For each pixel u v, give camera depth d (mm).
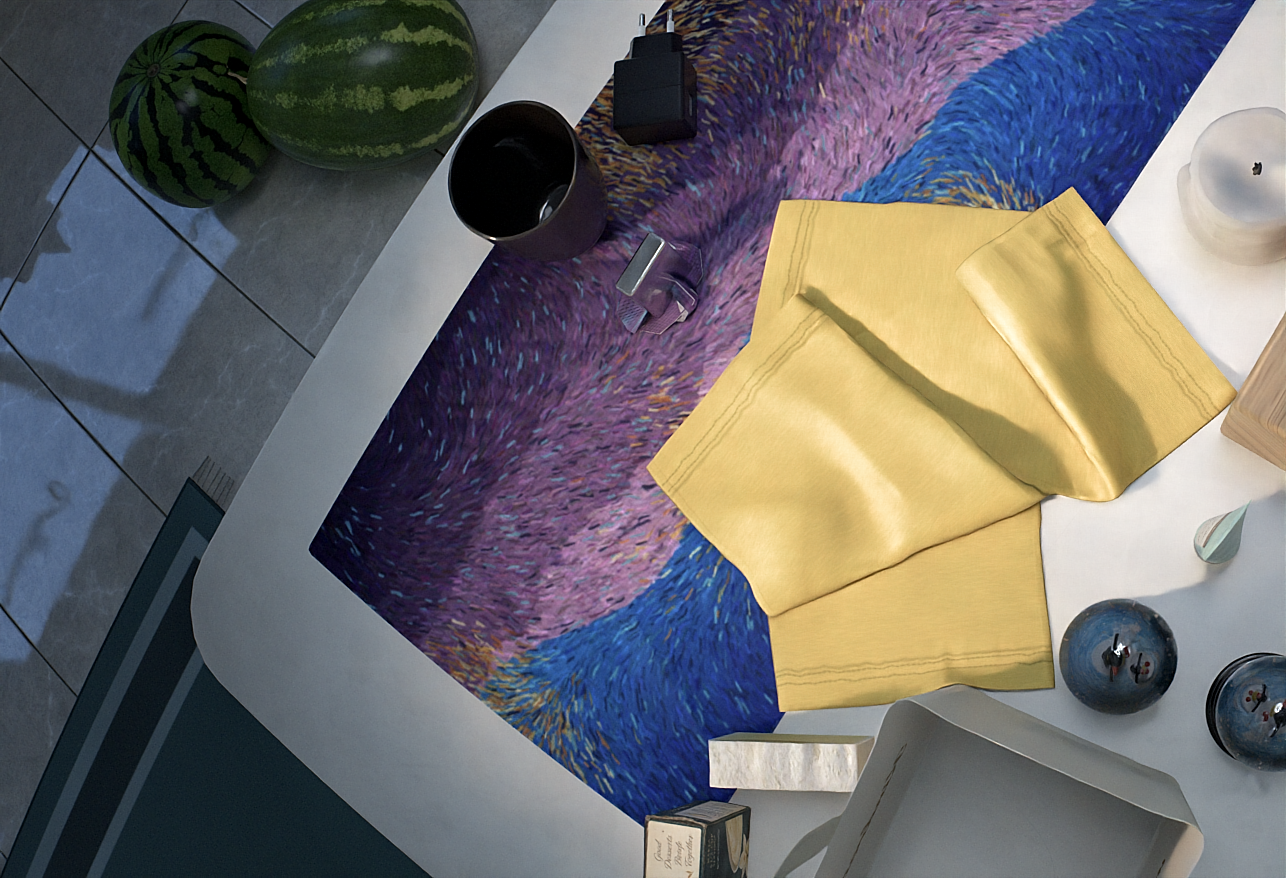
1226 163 760
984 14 854
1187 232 823
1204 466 792
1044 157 833
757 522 774
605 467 795
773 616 773
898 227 822
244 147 1518
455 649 771
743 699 765
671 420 801
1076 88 842
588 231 776
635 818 749
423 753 757
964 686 750
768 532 772
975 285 802
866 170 833
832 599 775
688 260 820
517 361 809
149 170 1448
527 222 814
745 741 698
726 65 850
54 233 1629
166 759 1462
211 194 1522
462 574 781
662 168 835
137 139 1425
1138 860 744
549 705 763
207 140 1462
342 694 765
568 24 860
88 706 1475
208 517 1533
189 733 1470
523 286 820
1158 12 853
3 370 1585
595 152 838
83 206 1637
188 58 1444
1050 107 840
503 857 743
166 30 1466
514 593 778
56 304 1605
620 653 770
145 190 1640
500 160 778
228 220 1626
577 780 754
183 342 1590
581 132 842
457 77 1522
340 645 772
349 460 798
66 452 1558
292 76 1426
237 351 1586
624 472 794
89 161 1653
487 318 816
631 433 799
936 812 751
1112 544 783
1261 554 781
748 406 796
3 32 1709
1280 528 784
